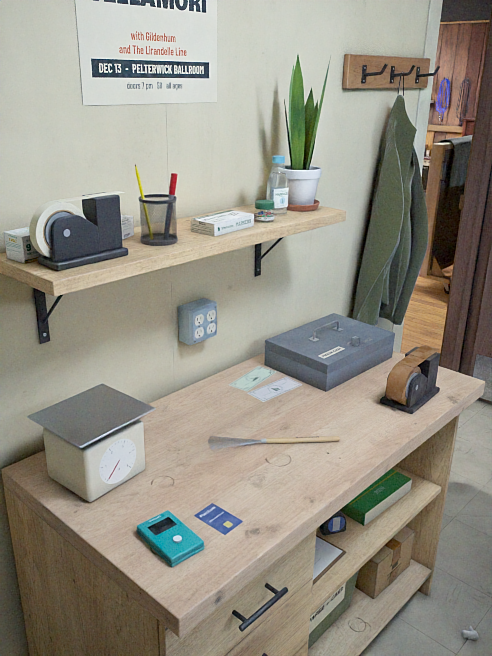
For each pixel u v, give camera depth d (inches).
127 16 53.13
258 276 75.40
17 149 49.25
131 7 53.18
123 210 58.28
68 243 46.45
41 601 56.97
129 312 62.12
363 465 56.46
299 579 54.74
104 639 49.42
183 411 64.92
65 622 54.25
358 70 77.60
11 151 48.94
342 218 68.32
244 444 59.33
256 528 48.41
